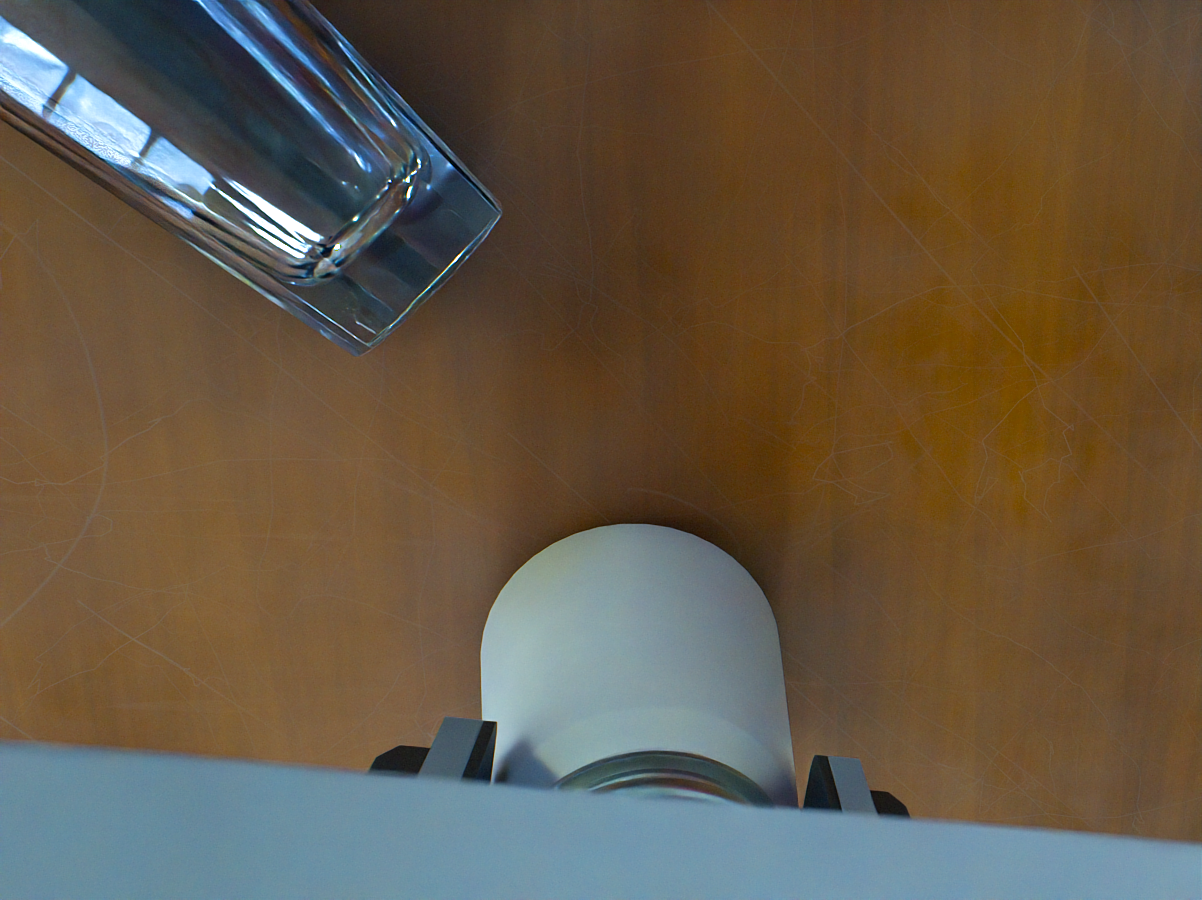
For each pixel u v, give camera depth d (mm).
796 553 275
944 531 284
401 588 252
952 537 285
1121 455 292
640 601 223
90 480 229
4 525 227
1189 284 283
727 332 255
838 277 258
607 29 231
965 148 258
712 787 179
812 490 271
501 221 236
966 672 298
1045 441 284
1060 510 291
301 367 233
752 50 239
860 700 291
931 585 287
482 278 238
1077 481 290
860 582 282
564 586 232
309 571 245
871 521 278
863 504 276
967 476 281
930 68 251
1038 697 306
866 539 279
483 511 252
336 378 236
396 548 249
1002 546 290
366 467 242
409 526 248
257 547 241
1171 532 302
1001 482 284
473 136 230
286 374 233
